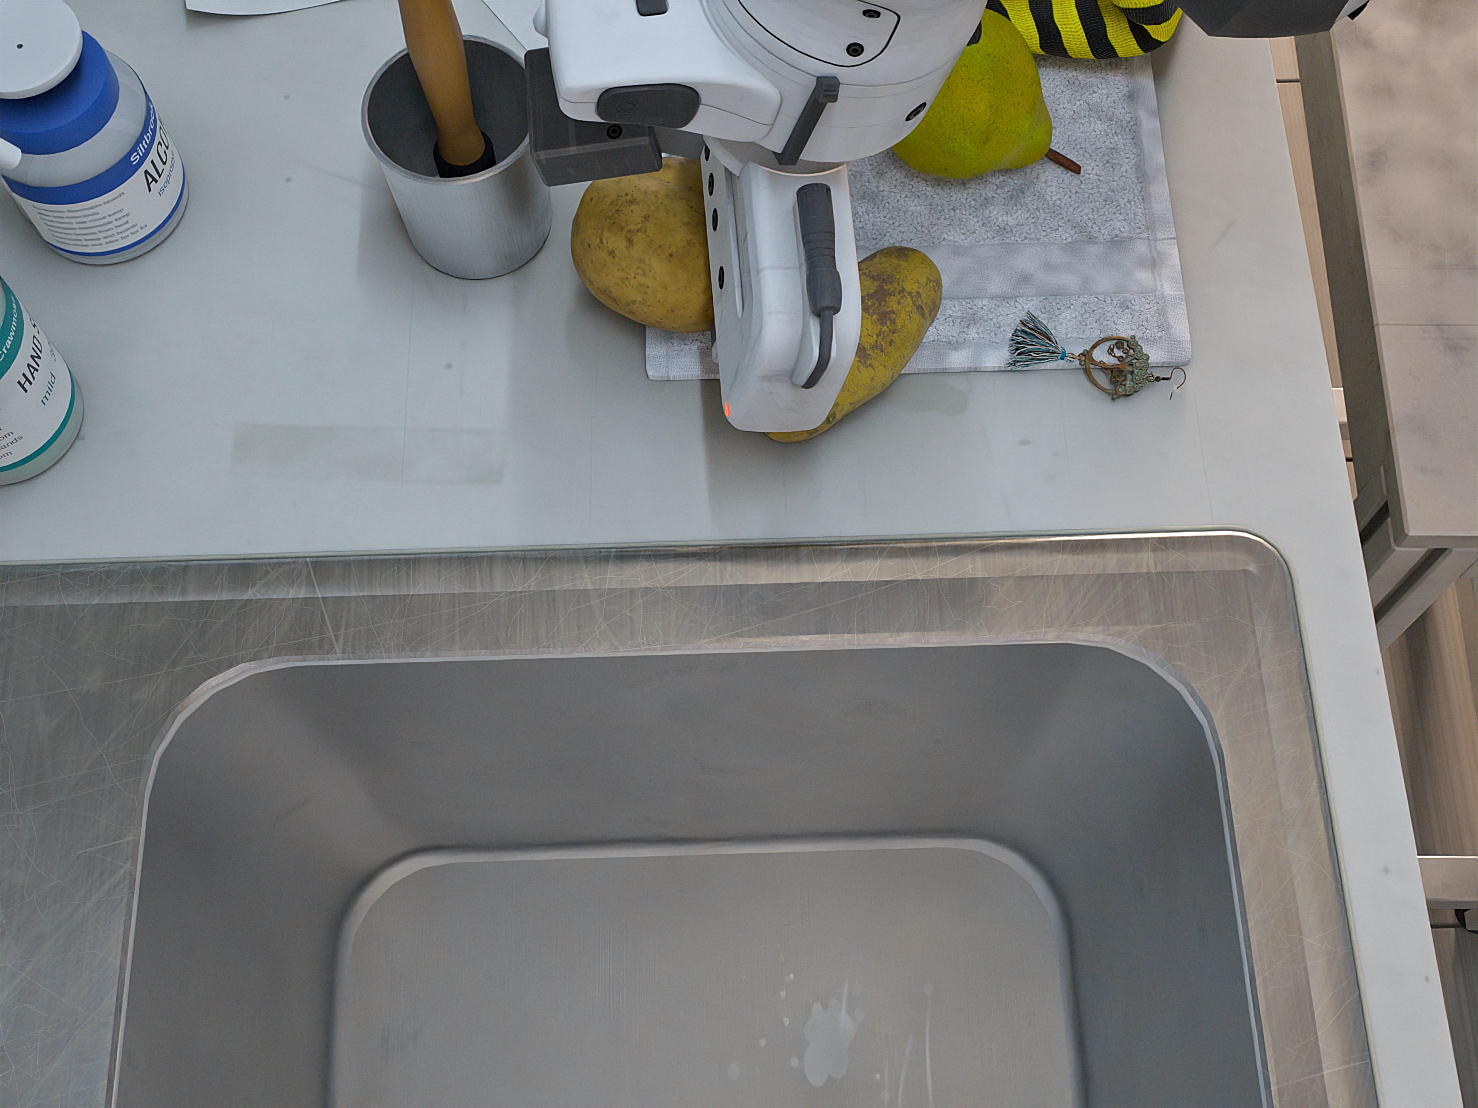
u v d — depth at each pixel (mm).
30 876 634
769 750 771
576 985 866
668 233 664
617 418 709
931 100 552
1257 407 709
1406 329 744
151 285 734
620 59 524
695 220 670
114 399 713
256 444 705
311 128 765
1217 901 650
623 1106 843
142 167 702
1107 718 721
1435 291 751
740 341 599
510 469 700
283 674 674
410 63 691
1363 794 646
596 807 837
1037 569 679
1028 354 711
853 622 671
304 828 793
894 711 733
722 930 876
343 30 786
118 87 686
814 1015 860
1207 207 747
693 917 879
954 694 717
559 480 698
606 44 526
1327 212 815
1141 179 747
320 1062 838
